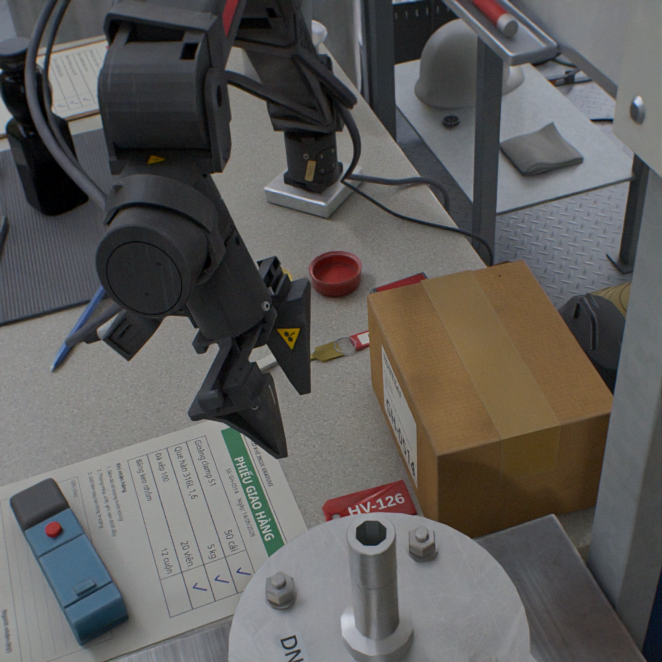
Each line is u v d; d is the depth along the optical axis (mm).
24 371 971
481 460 728
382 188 1163
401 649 432
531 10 955
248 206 1155
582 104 2849
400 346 800
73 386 950
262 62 918
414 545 469
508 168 2204
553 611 600
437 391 760
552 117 2352
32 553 806
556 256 2339
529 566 625
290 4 794
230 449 874
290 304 745
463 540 479
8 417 925
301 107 939
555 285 2260
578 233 2399
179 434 892
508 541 640
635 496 548
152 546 802
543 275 2290
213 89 597
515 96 2438
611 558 600
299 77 949
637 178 2147
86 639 738
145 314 610
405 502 815
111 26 621
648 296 481
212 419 689
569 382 757
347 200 1150
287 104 906
